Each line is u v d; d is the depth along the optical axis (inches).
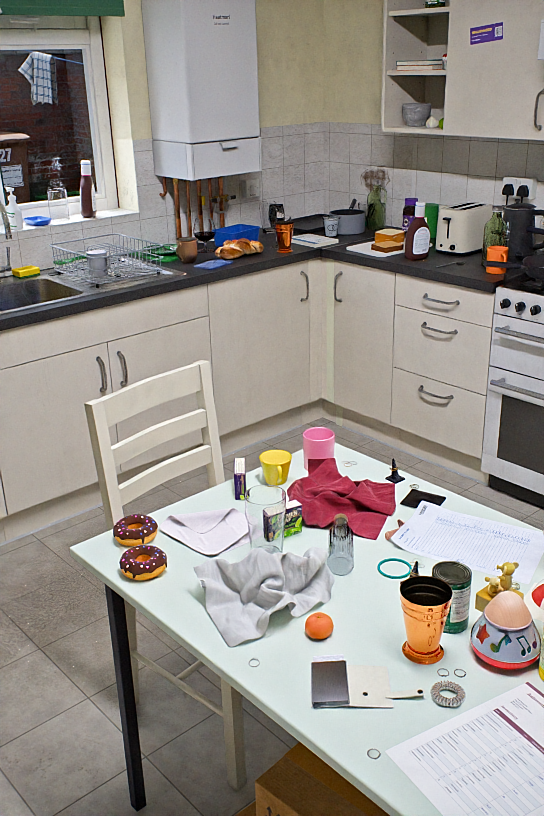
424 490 79.78
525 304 123.06
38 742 91.19
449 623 59.77
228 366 145.75
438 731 51.56
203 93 139.95
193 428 92.42
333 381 160.01
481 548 70.22
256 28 143.59
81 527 132.66
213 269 138.62
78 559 71.34
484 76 130.41
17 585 118.48
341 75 168.18
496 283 126.16
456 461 145.35
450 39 133.13
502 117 129.99
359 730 51.81
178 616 62.80
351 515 75.66
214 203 161.97
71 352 124.27
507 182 144.59
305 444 82.90
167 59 139.32
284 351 153.90
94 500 137.74
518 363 126.53
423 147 157.59
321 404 168.71
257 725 92.48
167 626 61.93
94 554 71.01
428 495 78.16
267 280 146.26
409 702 53.91
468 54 131.46
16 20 133.34
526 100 126.26
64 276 137.41
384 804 47.18
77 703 96.46
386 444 157.22
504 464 133.84
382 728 51.92
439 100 151.62
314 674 55.87
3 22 133.98
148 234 153.98
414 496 78.09
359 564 68.52
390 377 148.15
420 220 138.30
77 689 98.59
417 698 54.23
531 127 126.83
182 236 159.12
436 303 135.77
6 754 89.79
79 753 89.57
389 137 163.01
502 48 126.91
